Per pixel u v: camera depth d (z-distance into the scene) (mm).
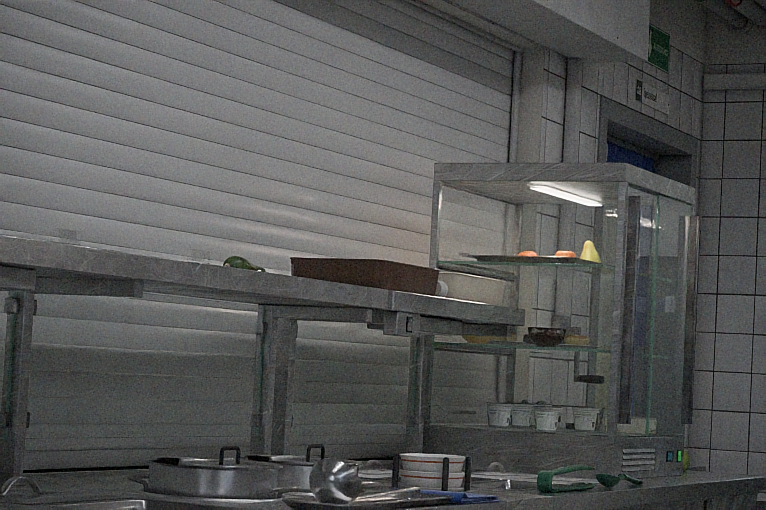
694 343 5395
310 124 4897
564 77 6235
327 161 4976
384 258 5288
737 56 7556
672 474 5335
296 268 4429
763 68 7507
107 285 3443
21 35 3811
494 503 3790
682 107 7366
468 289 4773
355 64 5106
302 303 4208
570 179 4999
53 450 3939
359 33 5128
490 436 5043
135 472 4125
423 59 5491
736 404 7450
